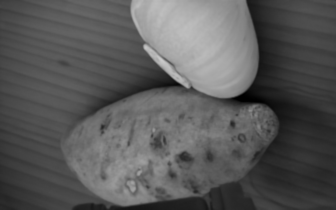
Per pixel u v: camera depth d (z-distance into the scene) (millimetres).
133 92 350
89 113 369
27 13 361
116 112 317
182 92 306
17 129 397
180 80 281
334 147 312
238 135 289
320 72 301
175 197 304
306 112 312
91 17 344
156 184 301
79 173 322
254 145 291
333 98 303
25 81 380
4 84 388
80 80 362
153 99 308
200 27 260
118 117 313
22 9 361
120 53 344
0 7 367
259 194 340
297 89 309
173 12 262
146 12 268
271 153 328
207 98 300
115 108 320
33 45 367
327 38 294
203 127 291
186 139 292
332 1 287
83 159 317
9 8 365
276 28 302
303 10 294
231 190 232
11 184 417
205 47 260
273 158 329
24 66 376
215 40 261
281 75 310
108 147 307
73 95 369
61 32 356
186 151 292
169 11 263
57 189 401
